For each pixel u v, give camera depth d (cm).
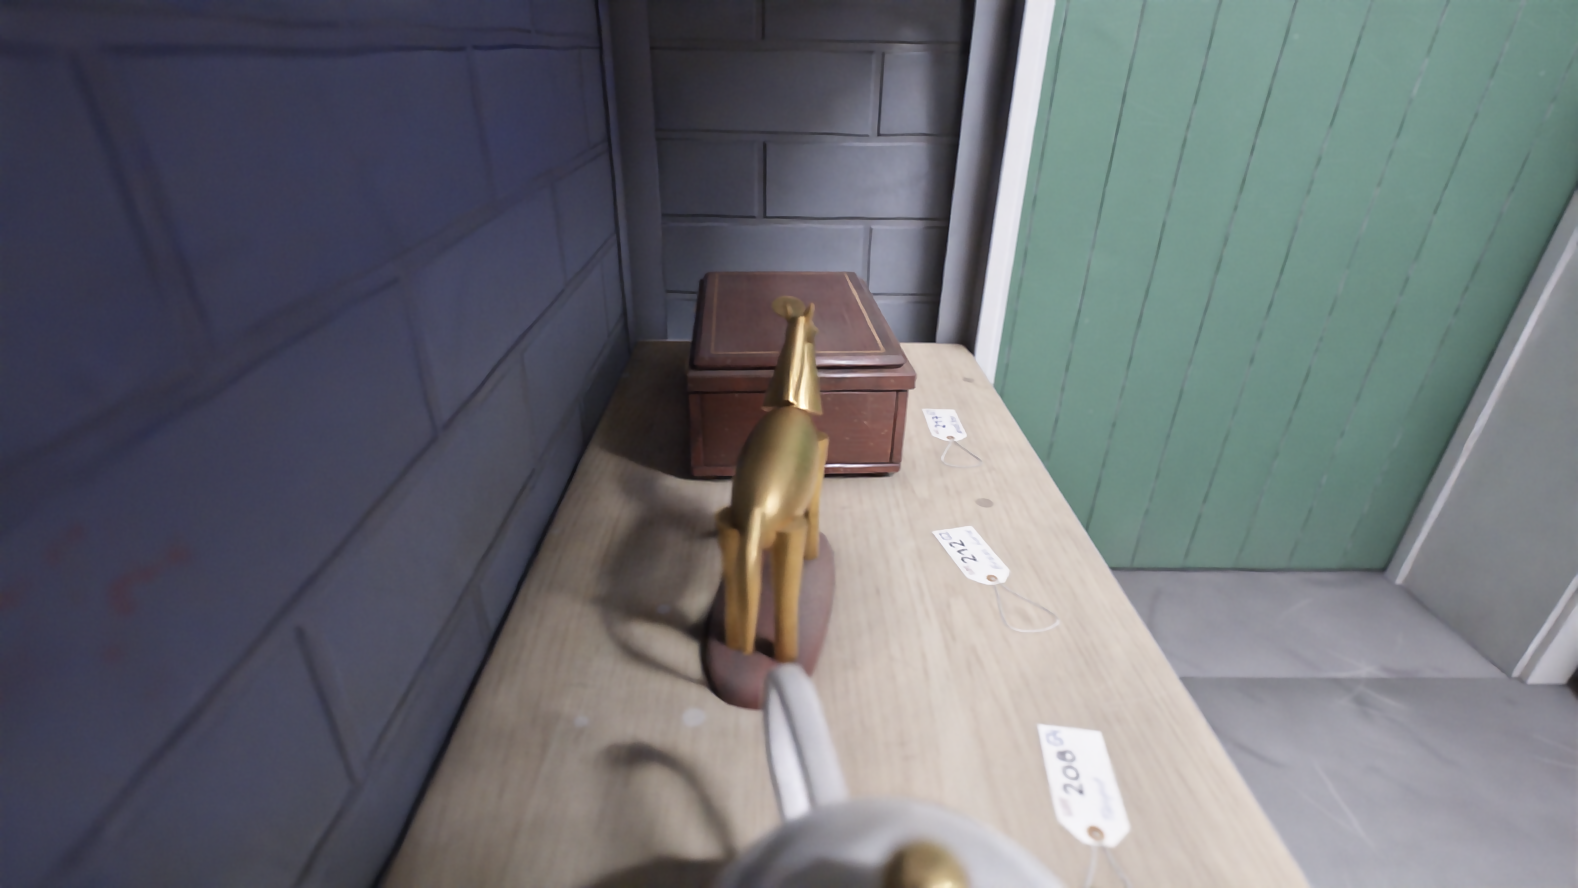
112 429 17.8
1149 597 131.3
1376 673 116.0
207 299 20.7
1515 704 110.9
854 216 81.3
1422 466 127.5
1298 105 100.3
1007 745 35.4
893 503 54.0
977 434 63.9
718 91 75.3
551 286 52.8
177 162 19.7
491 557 42.0
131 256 18.3
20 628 15.7
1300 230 108.2
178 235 19.7
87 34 17.1
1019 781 33.7
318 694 26.0
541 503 51.0
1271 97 99.8
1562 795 97.3
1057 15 95.0
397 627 31.5
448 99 35.9
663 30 72.7
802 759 23.2
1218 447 125.2
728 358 52.1
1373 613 128.5
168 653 19.5
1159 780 33.8
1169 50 97.0
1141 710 37.4
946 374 75.6
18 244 15.5
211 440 20.9
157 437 19.1
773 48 73.6
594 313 65.6
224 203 21.3
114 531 17.9
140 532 18.6
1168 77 98.5
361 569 28.7
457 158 37.0
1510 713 109.3
